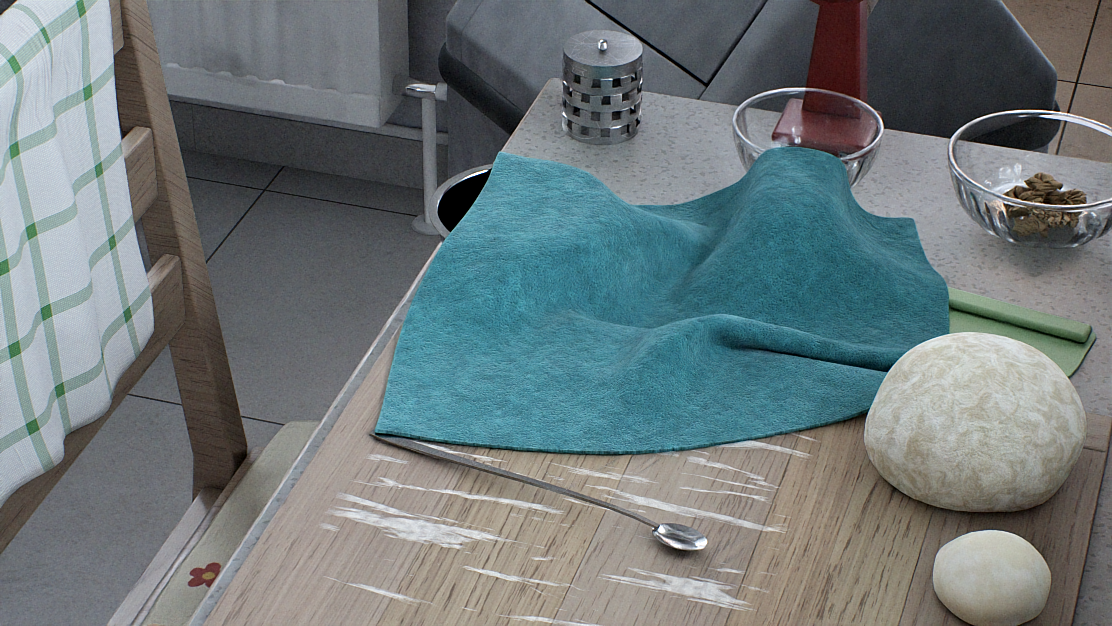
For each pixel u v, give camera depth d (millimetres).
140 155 1666
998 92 1879
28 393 1520
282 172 3078
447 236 1431
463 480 1285
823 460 1303
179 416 2641
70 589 2399
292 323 2794
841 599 1208
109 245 1631
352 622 1190
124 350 1657
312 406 2659
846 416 1330
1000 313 1442
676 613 1198
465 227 1439
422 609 1198
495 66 1933
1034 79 1894
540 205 1461
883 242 1512
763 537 1248
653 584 1216
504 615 1195
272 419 2639
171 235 1724
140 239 2941
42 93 1505
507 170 1491
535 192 1474
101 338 1621
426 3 2913
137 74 1659
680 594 1210
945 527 1257
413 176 3039
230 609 1197
